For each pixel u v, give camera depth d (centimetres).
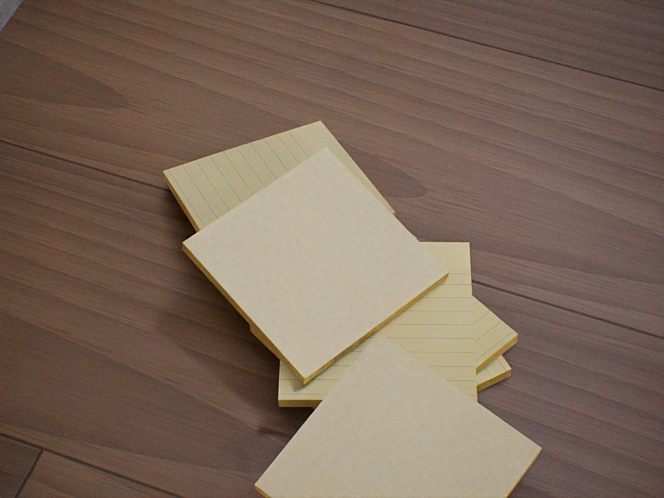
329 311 75.0
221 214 80.3
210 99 88.8
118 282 80.5
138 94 89.2
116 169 85.5
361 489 70.2
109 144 86.7
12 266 81.3
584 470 72.9
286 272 76.0
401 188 84.3
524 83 89.2
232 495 72.3
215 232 76.8
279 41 91.8
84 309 79.4
